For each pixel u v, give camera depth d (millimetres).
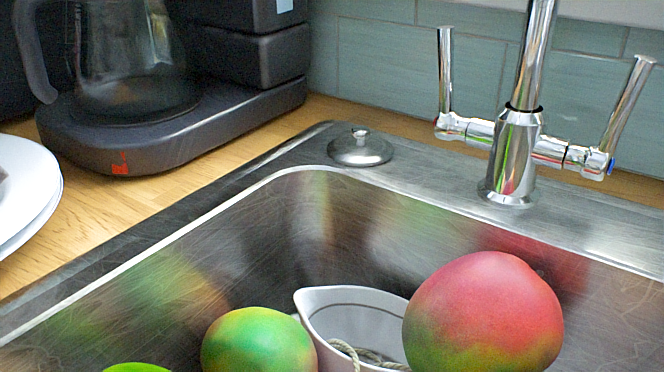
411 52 598
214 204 471
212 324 468
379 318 534
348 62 654
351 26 630
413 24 583
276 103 614
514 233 437
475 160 533
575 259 415
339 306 536
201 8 599
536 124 427
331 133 593
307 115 643
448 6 552
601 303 415
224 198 479
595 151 415
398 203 495
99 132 511
